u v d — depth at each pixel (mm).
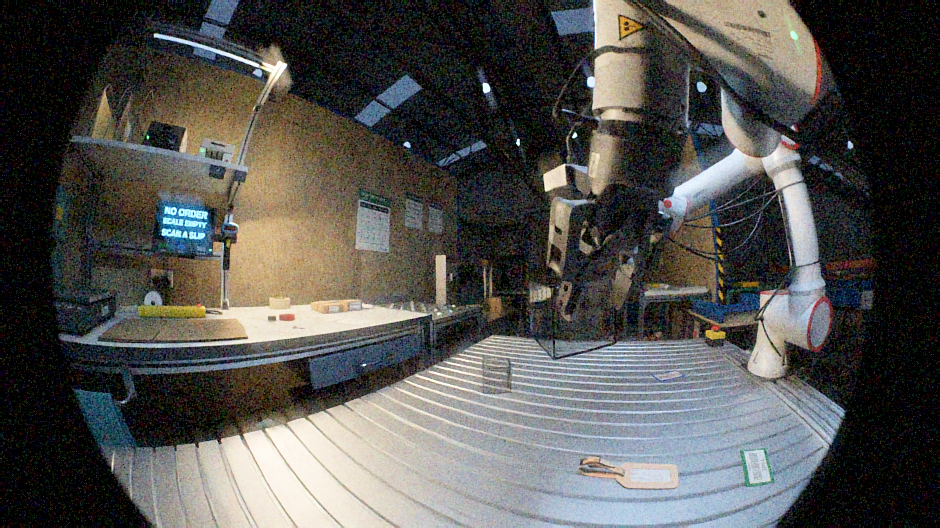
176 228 425
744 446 120
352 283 1454
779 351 203
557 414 432
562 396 511
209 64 513
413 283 1955
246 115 810
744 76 52
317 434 328
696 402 314
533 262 4412
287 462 228
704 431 218
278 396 922
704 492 100
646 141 116
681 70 85
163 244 378
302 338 514
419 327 951
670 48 79
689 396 348
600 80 127
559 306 198
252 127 782
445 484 252
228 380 707
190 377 532
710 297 1227
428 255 2142
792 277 180
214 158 492
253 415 765
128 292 314
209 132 647
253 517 94
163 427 255
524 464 295
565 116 126
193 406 495
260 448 233
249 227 903
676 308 2036
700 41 59
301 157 1144
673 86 92
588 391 519
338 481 228
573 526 152
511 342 1051
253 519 91
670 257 2284
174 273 550
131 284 334
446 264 1646
